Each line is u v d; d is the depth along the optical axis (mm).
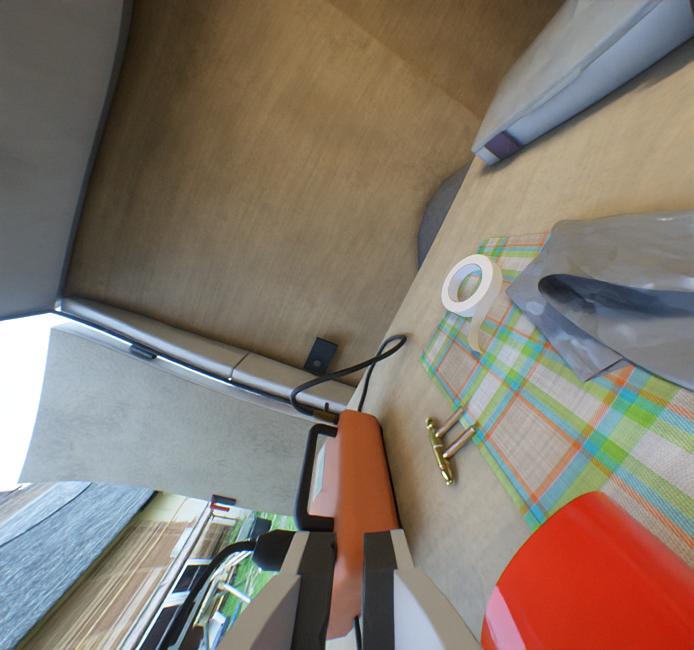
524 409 134
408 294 476
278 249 655
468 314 235
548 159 214
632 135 128
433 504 163
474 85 701
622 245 93
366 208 691
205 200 555
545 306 146
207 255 595
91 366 503
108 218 470
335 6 530
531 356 148
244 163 560
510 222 243
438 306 327
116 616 3774
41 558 4094
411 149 674
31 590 3766
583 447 92
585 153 165
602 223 108
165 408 575
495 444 141
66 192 398
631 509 70
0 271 370
